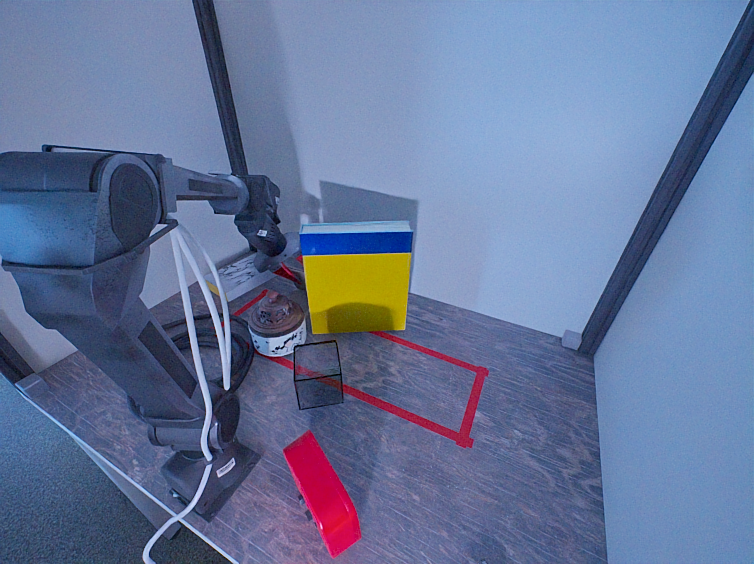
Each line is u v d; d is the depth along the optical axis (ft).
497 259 2.249
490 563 1.273
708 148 1.439
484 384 1.977
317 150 2.462
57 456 3.837
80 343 0.830
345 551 1.297
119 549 3.126
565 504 1.447
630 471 1.310
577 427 1.754
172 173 0.919
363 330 2.334
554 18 1.524
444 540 1.332
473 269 2.371
